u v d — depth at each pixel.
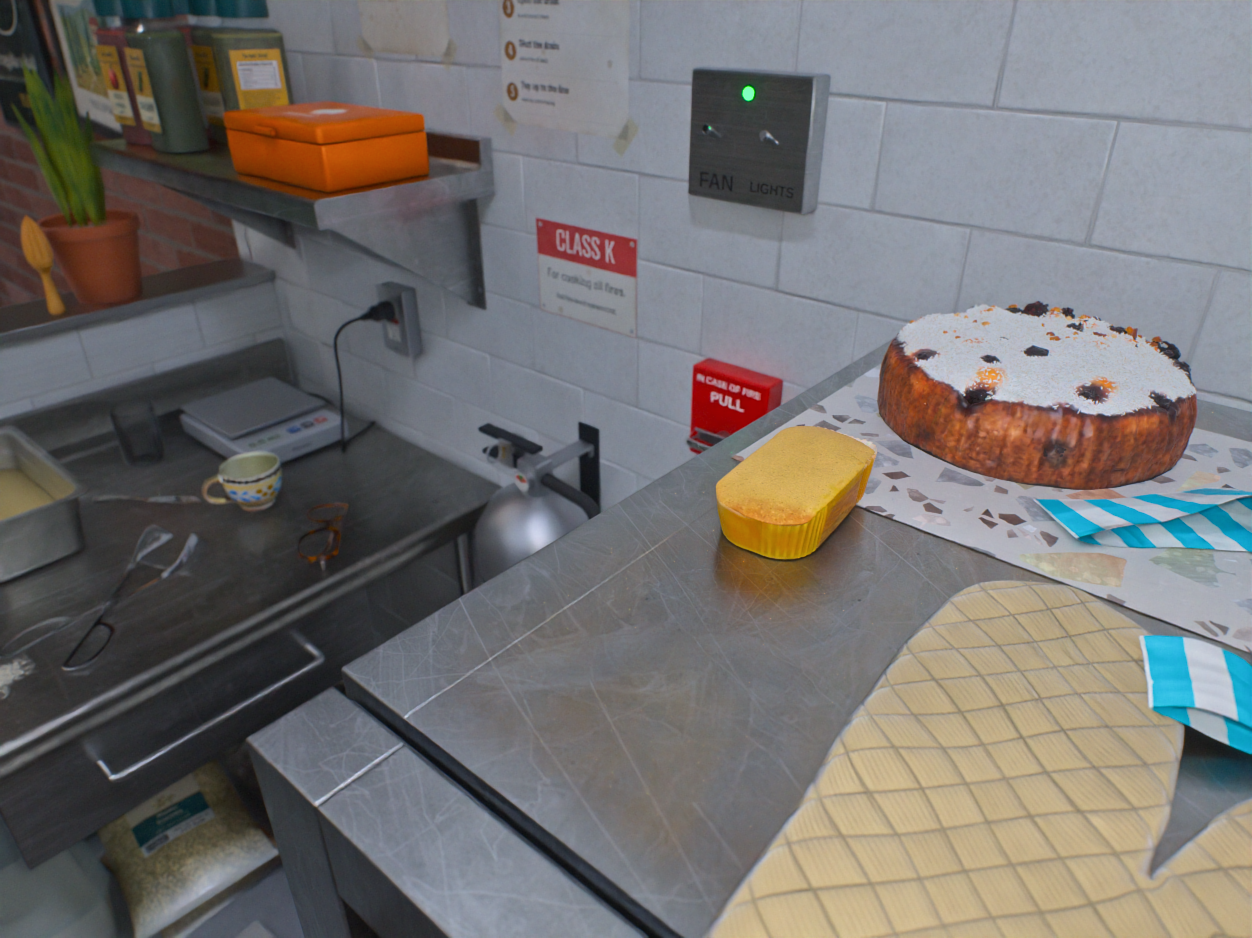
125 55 1.294
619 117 1.027
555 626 0.434
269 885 1.537
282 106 1.178
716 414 1.056
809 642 0.424
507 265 1.257
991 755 0.349
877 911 0.287
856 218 0.882
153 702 1.079
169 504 1.389
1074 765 0.342
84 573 1.226
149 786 1.113
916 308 0.876
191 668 1.089
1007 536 0.503
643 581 0.467
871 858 0.305
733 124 0.899
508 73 1.116
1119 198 0.724
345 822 0.337
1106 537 0.500
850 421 0.636
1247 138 0.655
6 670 1.051
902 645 0.415
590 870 0.318
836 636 0.428
